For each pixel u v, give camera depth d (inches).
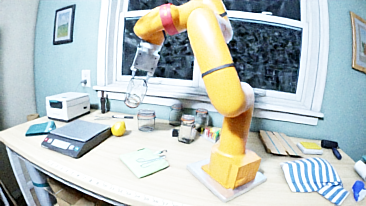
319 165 18.87
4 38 34.95
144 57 23.74
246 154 19.33
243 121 17.50
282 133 34.84
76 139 23.18
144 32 20.61
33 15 43.89
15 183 44.35
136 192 16.88
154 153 23.92
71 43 44.07
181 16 18.99
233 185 17.20
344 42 26.93
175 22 19.13
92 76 44.69
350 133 31.05
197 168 21.31
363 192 12.96
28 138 24.50
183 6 18.69
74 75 46.27
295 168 19.76
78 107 37.02
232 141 18.20
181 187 18.37
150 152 24.32
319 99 31.56
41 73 50.11
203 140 31.54
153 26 19.52
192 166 21.71
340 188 15.74
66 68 46.52
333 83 30.21
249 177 18.45
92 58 43.39
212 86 14.44
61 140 23.14
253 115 36.41
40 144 22.51
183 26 19.99
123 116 40.39
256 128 37.39
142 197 16.25
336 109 31.22
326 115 32.28
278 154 26.97
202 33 13.96
